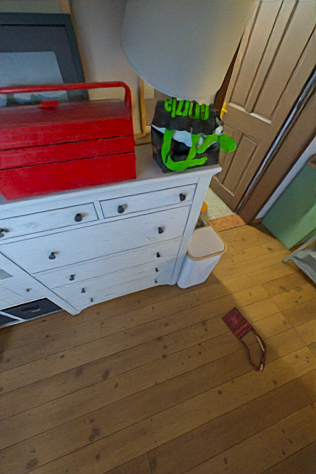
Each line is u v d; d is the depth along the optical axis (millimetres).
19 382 1245
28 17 512
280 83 1452
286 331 1466
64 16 530
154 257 1159
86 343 1401
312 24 1180
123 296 1647
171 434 1091
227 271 1824
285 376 1276
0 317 1326
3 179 502
